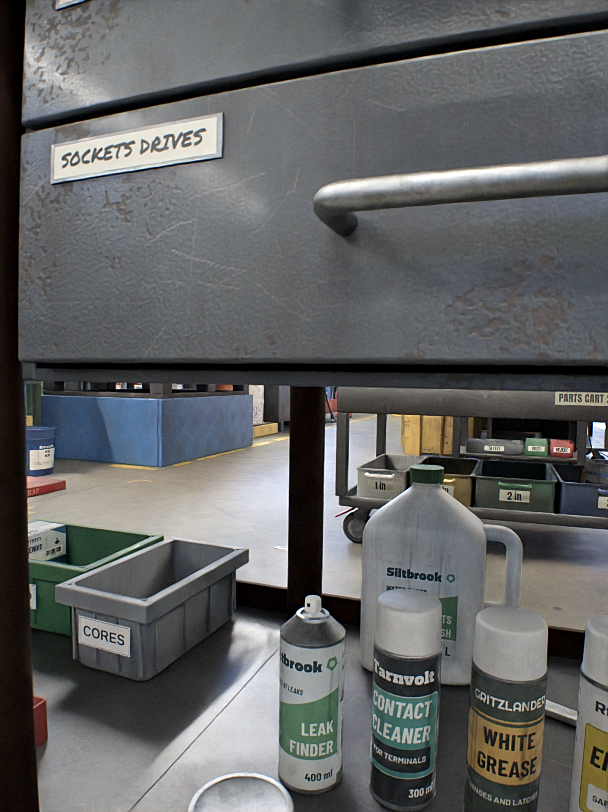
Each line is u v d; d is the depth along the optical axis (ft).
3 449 1.126
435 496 2.540
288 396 19.793
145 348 0.962
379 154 0.808
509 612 1.679
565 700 2.327
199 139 0.905
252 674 2.536
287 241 0.863
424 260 0.791
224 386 16.082
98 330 0.996
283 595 3.220
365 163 0.815
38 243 1.040
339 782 1.838
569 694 2.373
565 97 0.717
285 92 0.855
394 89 0.796
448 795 1.776
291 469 3.047
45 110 1.025
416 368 2.073
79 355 1.013
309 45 0.839
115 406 11.591
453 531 2.428
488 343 0.765
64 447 12.119
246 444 14.803
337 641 1.785
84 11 0.986
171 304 0.940
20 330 1.063
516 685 1.536
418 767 1.699
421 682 1.686
